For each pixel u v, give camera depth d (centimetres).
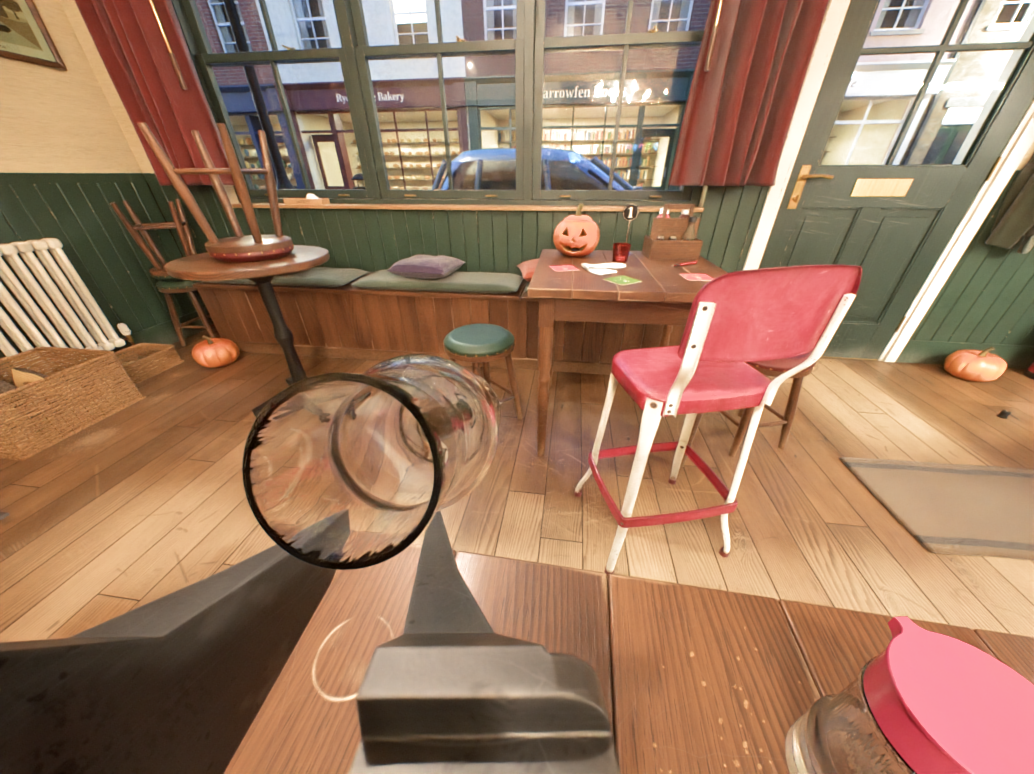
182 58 189.0
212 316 233.3
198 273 130.5
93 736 5.4
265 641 8.5
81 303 200.5
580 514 127.0
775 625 27.8
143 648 6.0
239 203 238.1
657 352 98.8
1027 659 25.8
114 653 5.6
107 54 185.4
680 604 29.1
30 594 103.1
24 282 182.2
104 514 127.4
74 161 200.8
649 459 151.4
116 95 210.8
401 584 30.6
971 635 27.2
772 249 206.5
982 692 14.7
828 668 25.4
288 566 9.1
